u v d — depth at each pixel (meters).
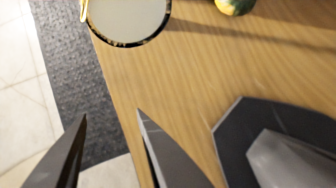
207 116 0.365
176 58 0.396
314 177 0.290
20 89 1.353
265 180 0.317
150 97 0.389
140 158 0.369
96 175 1.168
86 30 1.360
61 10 1.422
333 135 0.338
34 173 0.087
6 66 1.406
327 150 0.336
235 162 0.341
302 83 0.357
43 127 1.274
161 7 0.257
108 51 0.422
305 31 0.371
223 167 0.342
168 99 0.383
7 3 1.512
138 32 0.255
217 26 0.396
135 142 0.376
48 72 1.343
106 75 0.412
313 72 0.359
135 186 1.128
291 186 0.295
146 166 0.365
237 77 0.370
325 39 0.366
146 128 0.105
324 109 0.350
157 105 0.384
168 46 0.404
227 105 0.364
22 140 1.280
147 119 0.112
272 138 0.329
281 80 0.360
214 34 0.394
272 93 0.358
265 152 0.325
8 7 1.503
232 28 0.390
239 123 0.348
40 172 0.087
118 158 1.165
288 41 0.370
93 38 0.433
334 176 0.293
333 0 0.377
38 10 1.452
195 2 0.413
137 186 1.127
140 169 0.366
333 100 0.352
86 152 1.197
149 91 0.392
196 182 0.077
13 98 1.348
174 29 0.409
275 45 0.372
